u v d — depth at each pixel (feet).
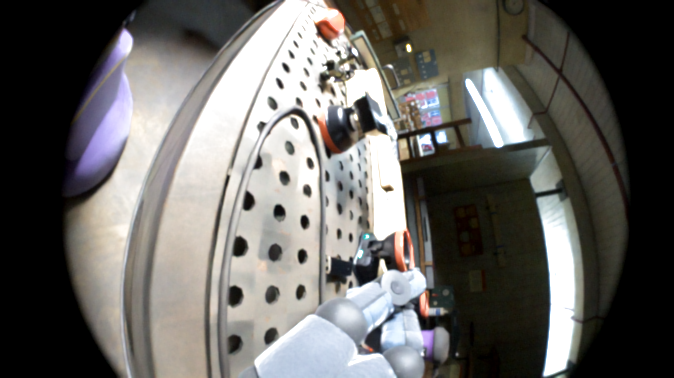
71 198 0.791
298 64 0.816
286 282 0.572
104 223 1.243
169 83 2.094
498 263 5.986
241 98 0.504
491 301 5.652
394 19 5.566
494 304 5.548
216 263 0.384
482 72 11.859
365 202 1.319
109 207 1.332
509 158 5.095
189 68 2.399
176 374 0.208
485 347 5.077
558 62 3.584
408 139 7.103
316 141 0.838
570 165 4.930
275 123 0.638
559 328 5.147
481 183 6.991
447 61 7.219
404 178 6.887
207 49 2.687
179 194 0.329
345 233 0.986
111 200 1.366
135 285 0.476
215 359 0.304
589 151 3.591
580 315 3.187
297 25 0.846
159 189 0.489
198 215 0.364
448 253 7.133
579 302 3.492
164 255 0.279
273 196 0.589
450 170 6.167
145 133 1.827
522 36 4.606
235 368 0.336
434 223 7.817
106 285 1.095
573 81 3.225
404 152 20.235
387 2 4.896
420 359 0.176
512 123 10.351
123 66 0.794
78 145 0.617
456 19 5.111
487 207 6.838
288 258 0.602
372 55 1.618
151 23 1.412
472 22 5.012
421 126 23.677
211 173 0.406
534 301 4.707
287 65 0.739
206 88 0.697
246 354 0.379
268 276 0.515
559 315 5.509
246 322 0.412
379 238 1.345
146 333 0.216
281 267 0.567
